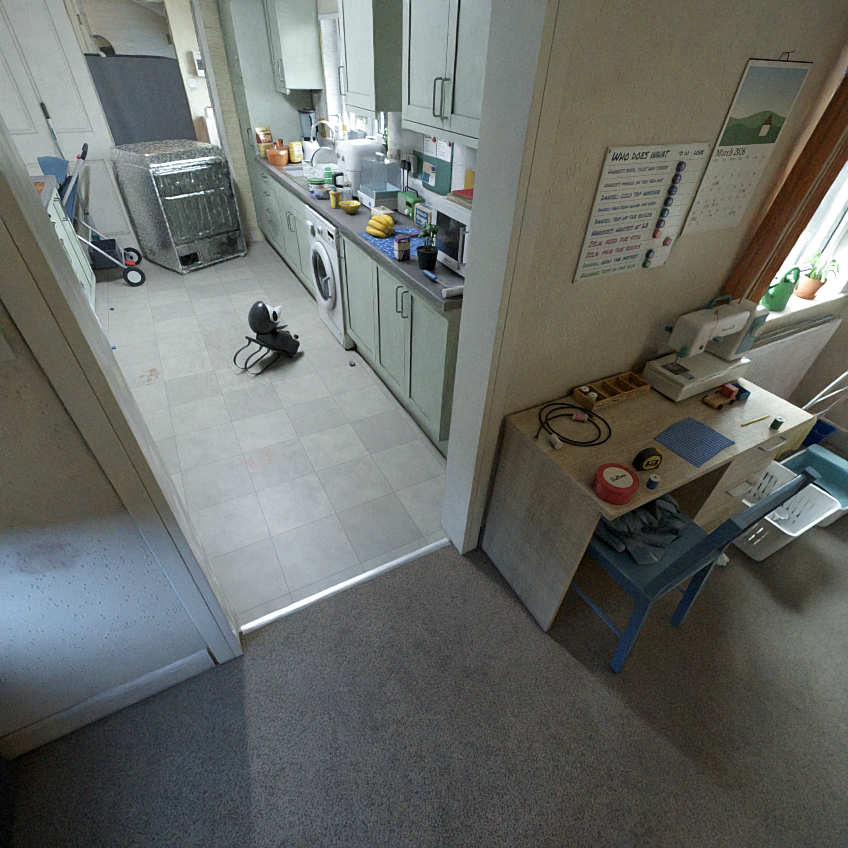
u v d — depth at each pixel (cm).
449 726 146.1
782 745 145.3
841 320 224.9
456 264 200.0
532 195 106.2
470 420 154.5
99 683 136.4
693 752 143.0
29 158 372.2
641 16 95.0
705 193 136.0
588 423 150.9
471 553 197.3
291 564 190.0
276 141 407.7
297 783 133.4
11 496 91.2
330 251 290.1
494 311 124.7
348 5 238.2
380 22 222.0
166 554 117.3
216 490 220.1
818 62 127.2
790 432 163.6
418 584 184.9
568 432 146.8
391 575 187.6
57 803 128.1
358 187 294.5
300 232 351.9
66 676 128.1
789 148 143.2
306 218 324.1
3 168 63.8
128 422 92.6
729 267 166.9
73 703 136.1
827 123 132.3
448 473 183.6
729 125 124.4
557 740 144.2
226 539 198.5
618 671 160.0
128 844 122.0
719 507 178.3
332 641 165.8
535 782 135.6
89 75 373.1
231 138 439.0
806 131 142.3
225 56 402.5
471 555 196.5
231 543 196.9
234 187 462.6
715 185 136.1
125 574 116.7
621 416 154.5
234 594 178.7
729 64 113.0
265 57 370.3
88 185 401.8
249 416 265.0
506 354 134.4
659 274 149.4
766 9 108.7
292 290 405.0
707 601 183.5
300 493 220.5
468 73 172.5
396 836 125.2
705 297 171.1
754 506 110.0
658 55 102.2
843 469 223.4
